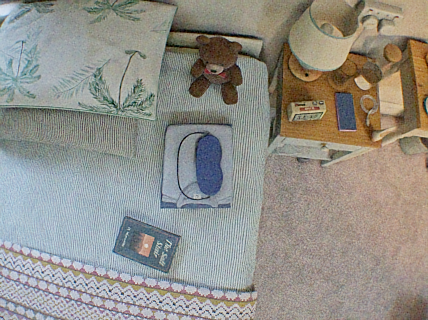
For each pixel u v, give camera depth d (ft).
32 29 2.532
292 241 4.781
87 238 2.973
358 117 3.266
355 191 4.962
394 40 3.099
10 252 2.855
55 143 2.950
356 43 3.343
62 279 2.817
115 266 2.912
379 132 2.943
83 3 2.721
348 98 3.282
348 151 3.924
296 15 3.036
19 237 2.949
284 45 3.464
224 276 2.873
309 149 4.581
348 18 2.601
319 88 3.341
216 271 2.881
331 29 2.570
